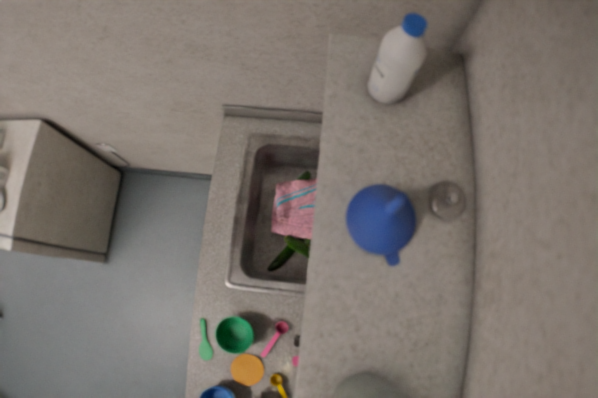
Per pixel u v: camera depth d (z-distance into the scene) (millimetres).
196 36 721
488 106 504
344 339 484
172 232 1924
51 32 673
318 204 533
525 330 344
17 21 608
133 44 750
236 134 1098
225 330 937
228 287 985
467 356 475
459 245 517
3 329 1744
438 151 554
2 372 1665
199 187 1987
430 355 476
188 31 703
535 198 366
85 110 1148
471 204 533
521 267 379
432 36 635
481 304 467
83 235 1603
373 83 543
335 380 469
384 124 565
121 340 1767
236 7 622
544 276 328
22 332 1748
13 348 1716
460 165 549
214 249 1011
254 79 898
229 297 978
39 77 892
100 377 1705
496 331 409
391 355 478
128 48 766
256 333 953
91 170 1632
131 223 1935
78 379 1694
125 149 1589
